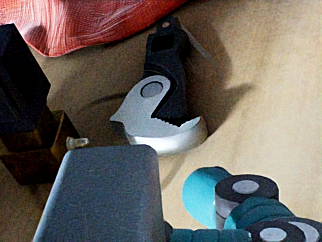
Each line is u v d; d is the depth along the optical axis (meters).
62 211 0.079
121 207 0.078
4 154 0.329
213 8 0.403
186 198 0.221
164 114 0.330
